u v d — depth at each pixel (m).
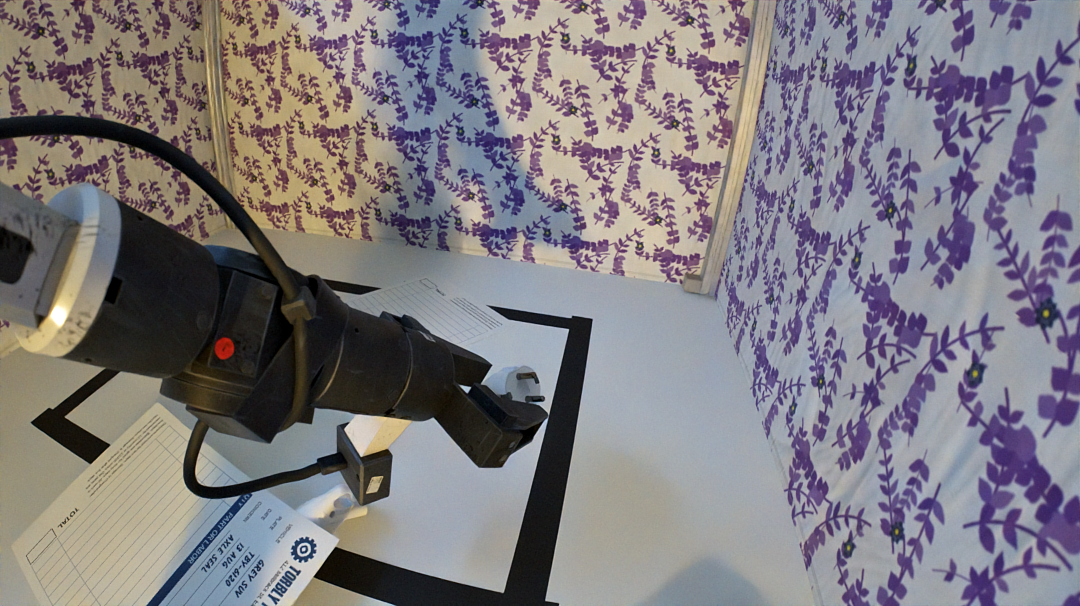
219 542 0.275
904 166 0.276
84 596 0.213
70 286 0.089
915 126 0.261
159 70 0.647
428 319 0.650
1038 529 0.119
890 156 0.296
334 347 0.202
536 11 0.654
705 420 0.496
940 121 0.232
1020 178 0.162
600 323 0.679
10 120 0.086
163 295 0.120
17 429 0.334
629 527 0.365
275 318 0.178
